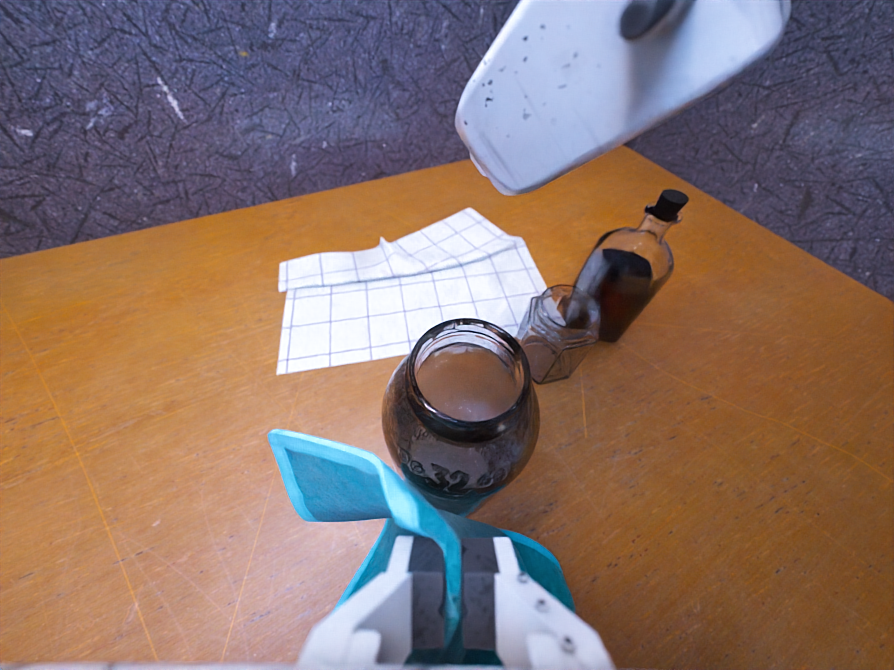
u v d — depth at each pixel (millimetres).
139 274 438
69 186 420
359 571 256
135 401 334
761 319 439
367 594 72
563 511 291
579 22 75
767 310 449
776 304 457
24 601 242
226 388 346
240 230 502
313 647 59
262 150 488
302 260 461
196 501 283
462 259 471
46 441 308
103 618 238
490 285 453
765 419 352
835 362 401
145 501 282
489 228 531
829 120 463
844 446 338
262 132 471
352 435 322
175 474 295
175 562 258
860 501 308
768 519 295
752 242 540
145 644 231
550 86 85
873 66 418
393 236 510
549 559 261
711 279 482
